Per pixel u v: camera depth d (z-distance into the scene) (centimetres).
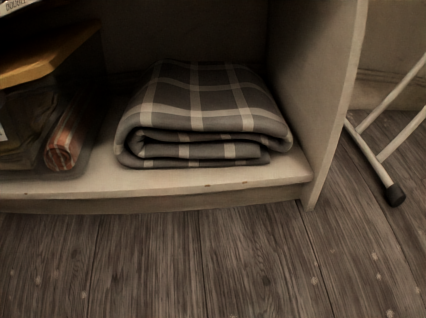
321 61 37.0
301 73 45.3
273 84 62.8
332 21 31.2
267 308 34.5
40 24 51.7
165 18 57.9
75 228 45.1
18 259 37.6
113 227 46.0
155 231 45.8
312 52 39.5
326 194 52.0
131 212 48.5
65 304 32.8
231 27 61.3
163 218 48.1
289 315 33.3
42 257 39.1
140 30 59.0
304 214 48.3
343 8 27.6
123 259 41.0
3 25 46.6
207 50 64.8
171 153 43.1
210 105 45.3
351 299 33.8
